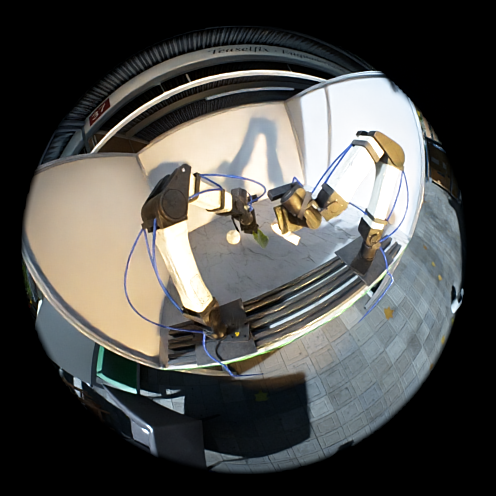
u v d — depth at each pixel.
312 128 0.674
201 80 0.232
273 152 0.969
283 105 0.704
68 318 0.096
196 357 0.324
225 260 0.716
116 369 0.696
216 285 0.602
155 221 0.197
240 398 0.650
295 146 0.961
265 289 0.506
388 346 0.468
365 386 0.346
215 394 0.703
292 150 0.981
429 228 0.749
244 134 0.837
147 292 0.523
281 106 0.710
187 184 0.231
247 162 0.982
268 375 0.768
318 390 0.529
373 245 0.299
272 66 0.548
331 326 0.891
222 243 0.852
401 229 0.394
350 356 0.622
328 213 0.283
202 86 0.818
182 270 0.250
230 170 0.992
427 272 0.532
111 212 0.418
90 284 0.234
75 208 0.201
